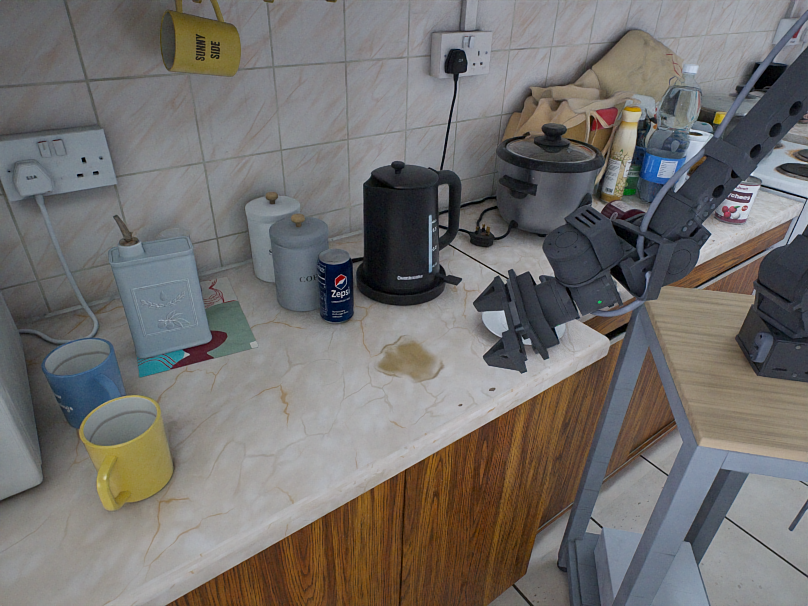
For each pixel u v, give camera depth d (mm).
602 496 1649
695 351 821
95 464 574
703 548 1286
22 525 578
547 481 1128
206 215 1007
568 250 580
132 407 625
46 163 787
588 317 1013
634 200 1470
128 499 599
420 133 1221
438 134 1254
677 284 1227
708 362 798
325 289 883
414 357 847
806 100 557
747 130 576
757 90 1817
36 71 763
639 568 826
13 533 570
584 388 1183
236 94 941
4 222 821
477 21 1177
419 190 892
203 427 707
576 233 591
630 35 1459
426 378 805
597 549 1296
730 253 1343
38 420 710
